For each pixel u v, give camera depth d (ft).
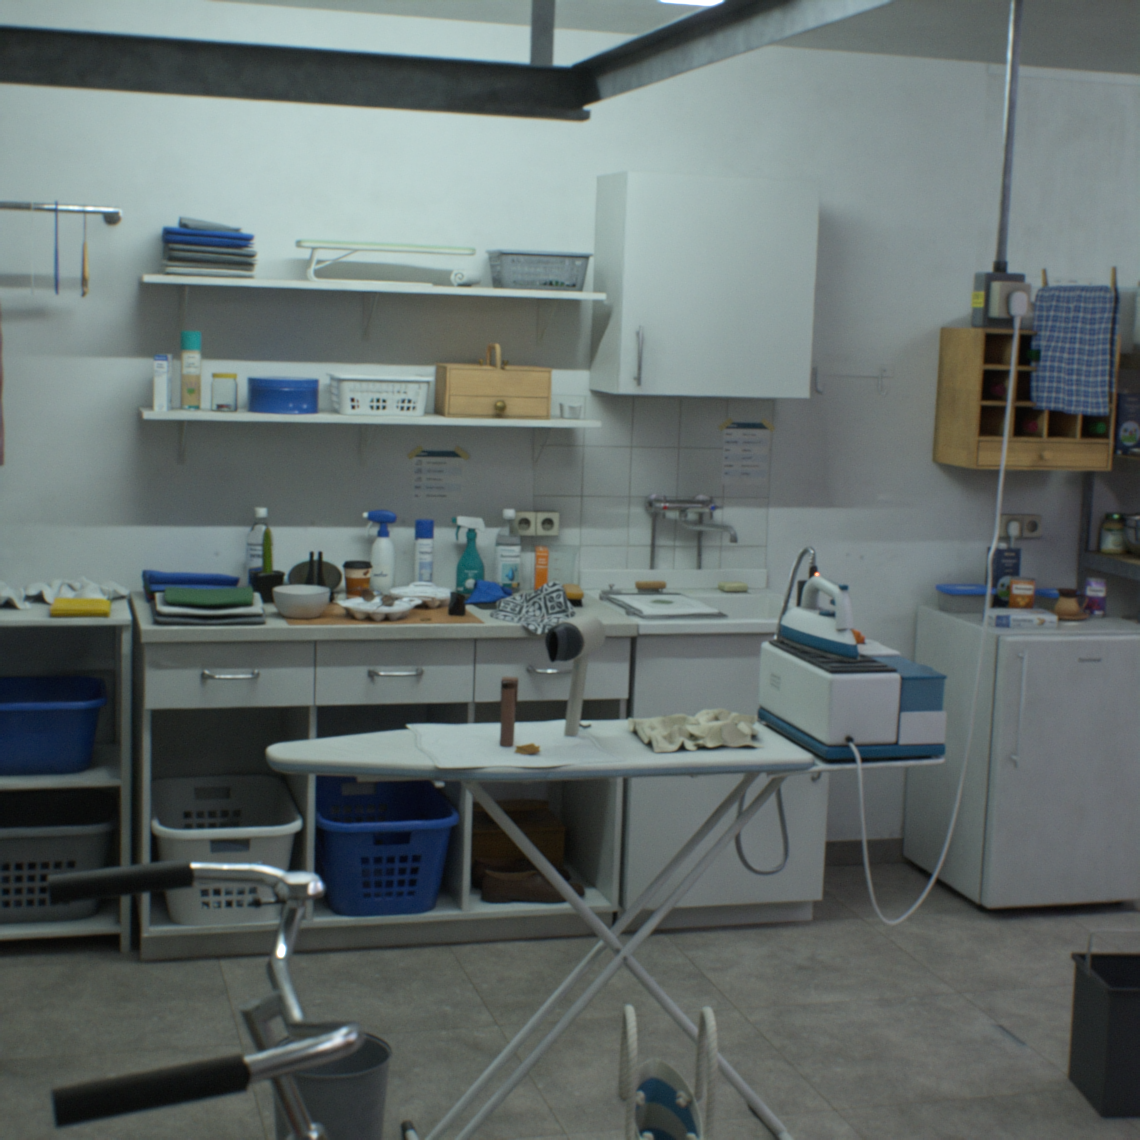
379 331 17.730
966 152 19.104
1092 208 19.577
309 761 11.582
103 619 15.913
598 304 18.050
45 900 16.656
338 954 16.549
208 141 17.067
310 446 17.703
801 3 5.461
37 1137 12.752
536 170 17.925
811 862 17.629
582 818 18.103
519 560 18.086
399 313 17.758
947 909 18.463
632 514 18.668
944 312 19.283
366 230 17.566
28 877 16.553
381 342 17.749
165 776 17.702
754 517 19.026
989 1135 13.339
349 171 17.448
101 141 16.816
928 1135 13.301
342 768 11.572
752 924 17.785
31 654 17.270
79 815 17.388
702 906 17.638
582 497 18.504
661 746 12.094
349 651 16.111
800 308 17.797
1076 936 17.784
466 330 17.955
